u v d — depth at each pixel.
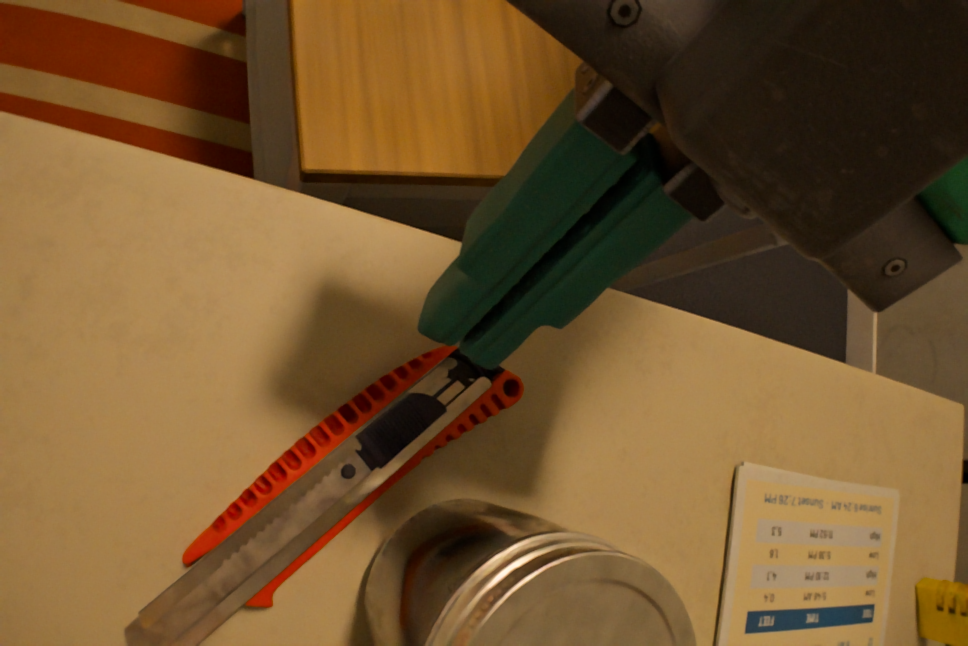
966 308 1.219
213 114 0.870
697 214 0.107
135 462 0.169
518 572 0.124
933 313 1.294
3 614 0.147
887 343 1.395
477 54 0.308
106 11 0.809
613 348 0.251
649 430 0.255
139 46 0.828
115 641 0.160
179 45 0.856
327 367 0.198
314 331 0.197
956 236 0.093
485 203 0.132
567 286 0.127
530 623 0.121
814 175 0.066
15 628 0.148
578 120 0.098
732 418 0.278
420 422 0.193
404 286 0.213
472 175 0.299
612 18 0.075
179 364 0.178
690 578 0.257
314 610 0.187
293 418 0.191
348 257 0.205
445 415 0.202
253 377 0.187
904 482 0.340
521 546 0.137
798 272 1.437
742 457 0.278
